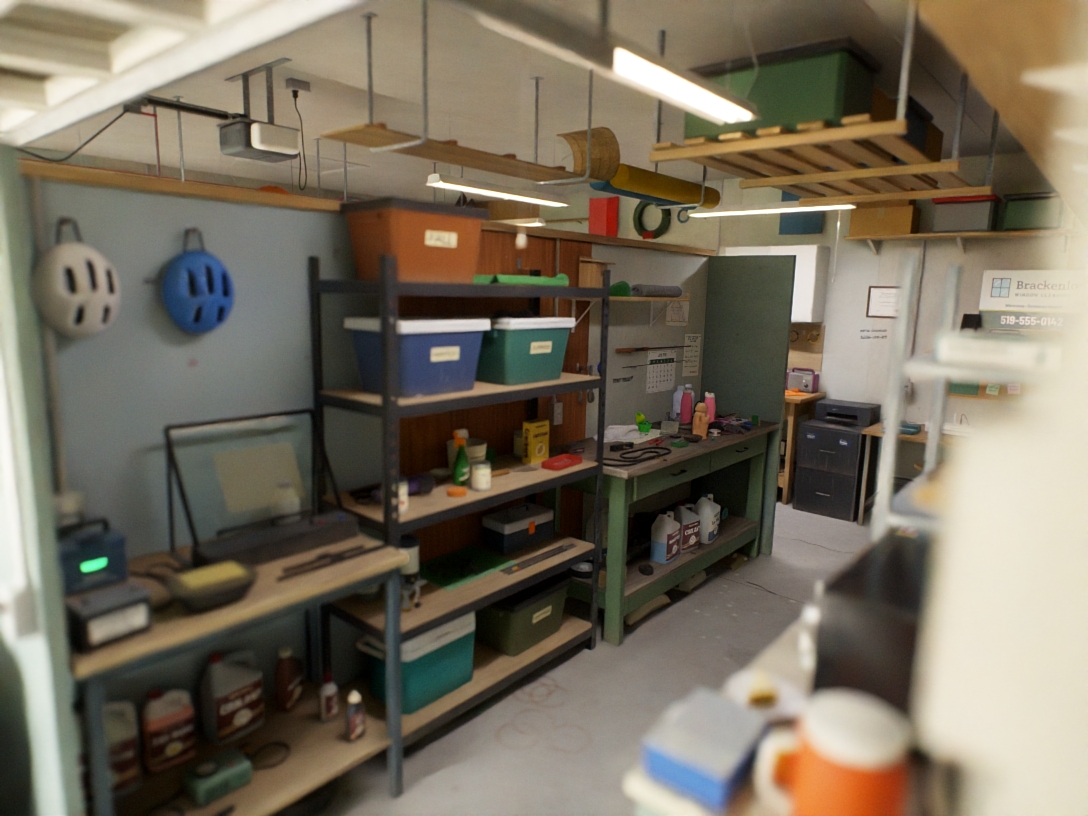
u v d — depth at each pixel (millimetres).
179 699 2195
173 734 2132
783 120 2510
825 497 5430
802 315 5705
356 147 5292
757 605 3850
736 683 1419
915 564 1403
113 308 1914
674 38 2876
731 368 4627
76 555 1846
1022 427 559
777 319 4386
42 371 1889
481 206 8383
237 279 2261
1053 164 2318
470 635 2775
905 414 5387
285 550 2149
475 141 4972
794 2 2496
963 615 573
